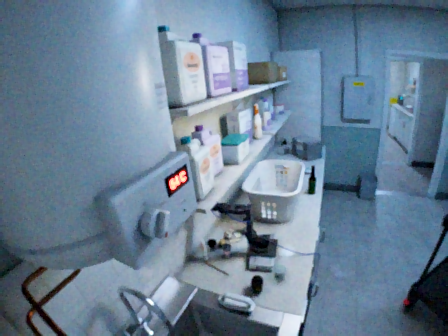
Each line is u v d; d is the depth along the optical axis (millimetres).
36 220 214
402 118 4588
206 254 1125
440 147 2474
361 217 2651
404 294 1526
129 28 243
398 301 1484
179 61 683
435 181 2605
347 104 2730
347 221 2629
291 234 1263
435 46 1990
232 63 1100
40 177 203
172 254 1026
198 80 803
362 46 2424
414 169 3629
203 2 1079
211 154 996
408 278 1662
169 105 749
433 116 3261
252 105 1944
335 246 2273
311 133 2606
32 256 231
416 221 2352
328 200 3129
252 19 1810
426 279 1356
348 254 2129
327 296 1721
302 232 1265
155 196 302
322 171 1976
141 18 263
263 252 1097
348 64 2597
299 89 2456
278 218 1354
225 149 1150
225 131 1482
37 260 236
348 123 2909
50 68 180
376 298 1578
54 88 189
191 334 918
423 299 1193
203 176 849
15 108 171
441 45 1946
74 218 235
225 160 1179
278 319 785
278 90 2561
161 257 950
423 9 1871
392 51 2272
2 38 142
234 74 1121
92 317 601
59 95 194
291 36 2746
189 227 1154
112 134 250
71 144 215
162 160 338
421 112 3347
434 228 2155
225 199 1550
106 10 207
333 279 1878
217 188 951
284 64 2406
